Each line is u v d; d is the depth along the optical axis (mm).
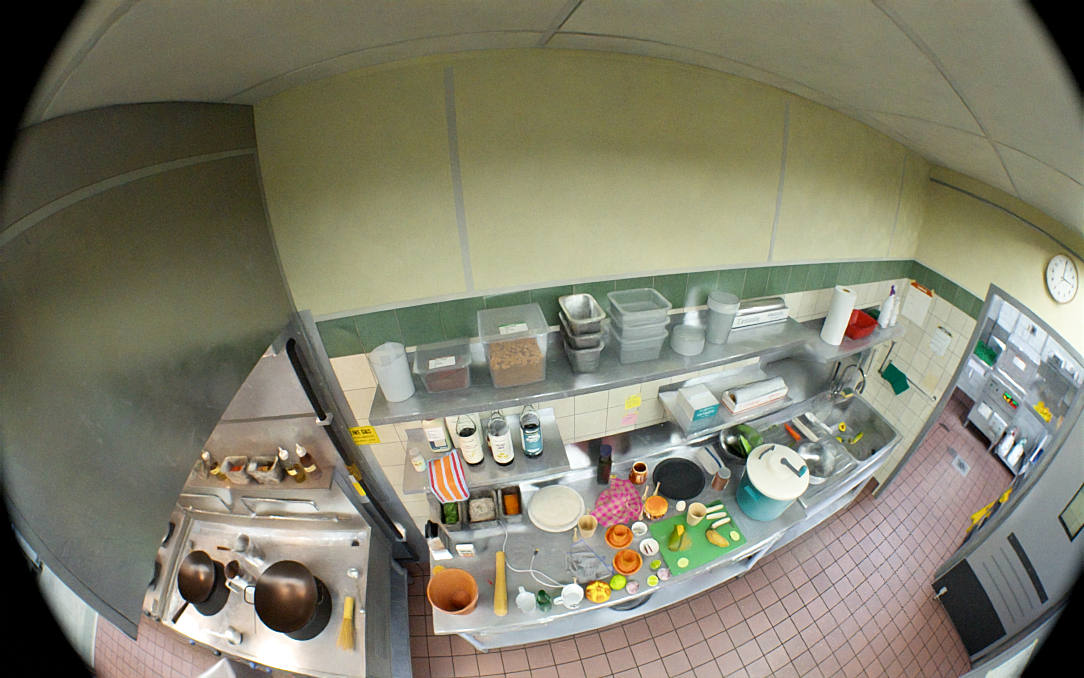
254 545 1158
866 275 1560
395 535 1594
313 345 1048
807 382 1878
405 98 766
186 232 443
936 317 1511
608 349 1205
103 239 206
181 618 638
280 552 1261
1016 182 457
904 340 1827
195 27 153
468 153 891
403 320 1093
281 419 1132
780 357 1663
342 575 1240
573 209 1045
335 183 828
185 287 449
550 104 868
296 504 1307
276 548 1274
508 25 569
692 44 654
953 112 371
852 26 287
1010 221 747
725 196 1130
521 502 1474
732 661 1302
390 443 1337
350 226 902
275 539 1375
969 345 1224
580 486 1654
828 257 1404
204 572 940
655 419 1629
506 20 537
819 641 1219
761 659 1257
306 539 1429
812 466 1578
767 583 1719
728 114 973
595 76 847
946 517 1537
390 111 773
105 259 217
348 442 1260
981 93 191
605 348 1211
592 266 1157
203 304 510
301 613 971
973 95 223
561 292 1179
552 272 1136
